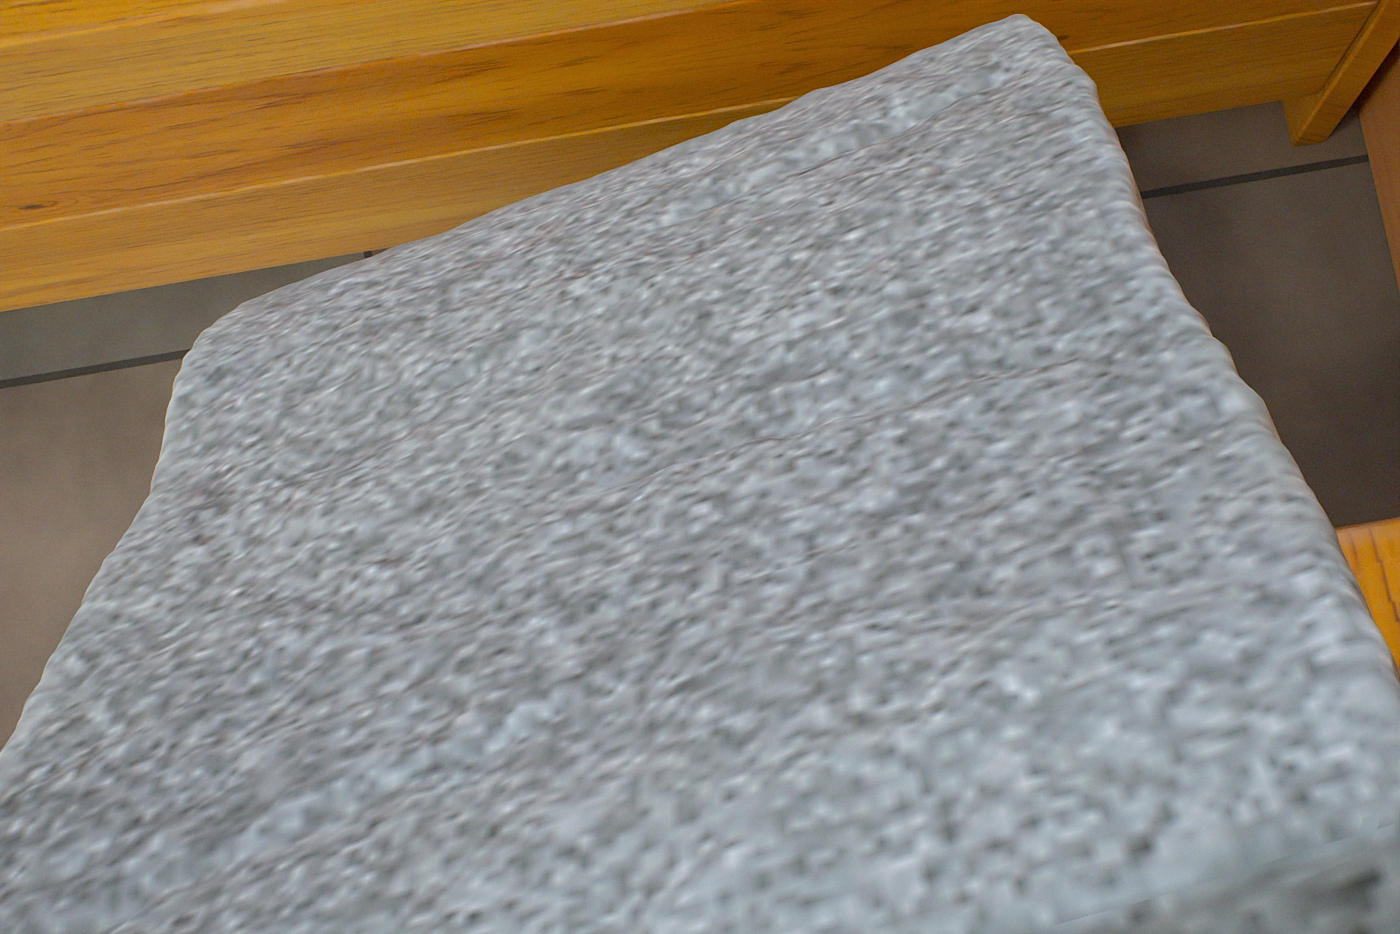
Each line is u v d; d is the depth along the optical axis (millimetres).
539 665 119
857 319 142
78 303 1287
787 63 1054
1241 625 99
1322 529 103
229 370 178
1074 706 98
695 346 149
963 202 152
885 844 96
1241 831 90
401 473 149
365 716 121
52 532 1265
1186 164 1291
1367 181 1287
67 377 1280
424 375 162
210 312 1285
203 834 116
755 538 123
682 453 137
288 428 165
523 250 178
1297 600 99
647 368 148
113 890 115
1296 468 110
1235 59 1148
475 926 100
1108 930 90
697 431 139
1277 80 1190
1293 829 89
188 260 1183
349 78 987
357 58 968
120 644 141
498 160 1115
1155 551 107
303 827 114
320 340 177
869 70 1080
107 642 142
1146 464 115
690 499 129
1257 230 1283
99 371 1280
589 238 174
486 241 185
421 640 126
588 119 1081
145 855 117
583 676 116
